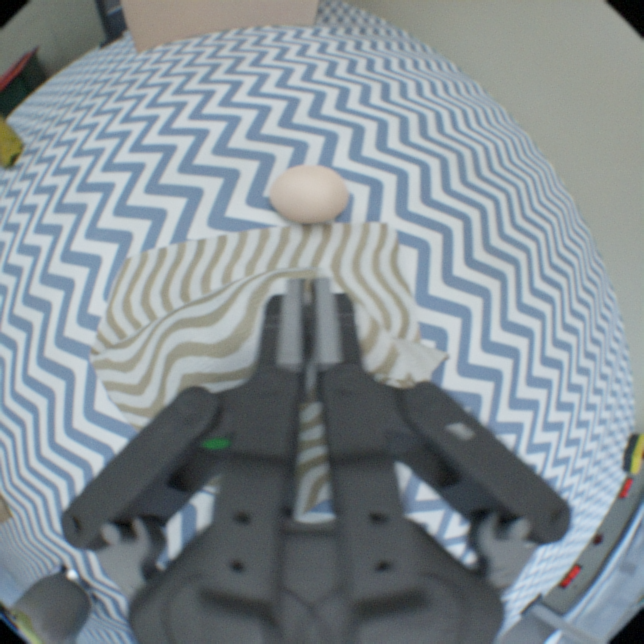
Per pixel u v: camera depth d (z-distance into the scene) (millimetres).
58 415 145
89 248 168
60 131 173
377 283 198
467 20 191
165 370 126
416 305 203
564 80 150
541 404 213
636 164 125
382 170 218
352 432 53
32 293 152
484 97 289
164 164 188
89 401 153
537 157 284
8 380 134
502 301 219
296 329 74
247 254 187
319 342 71
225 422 59
